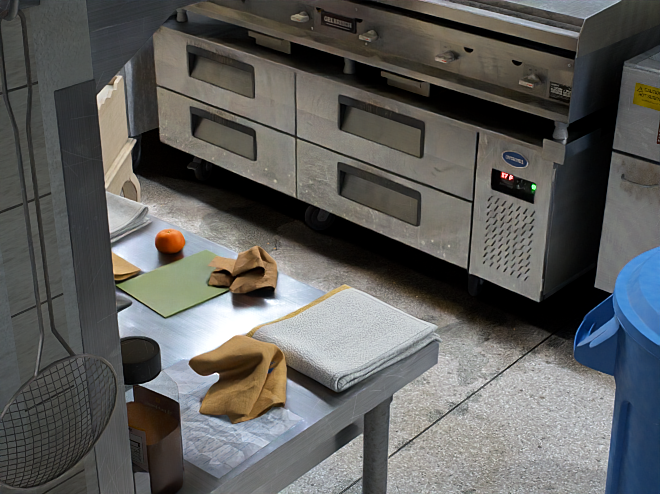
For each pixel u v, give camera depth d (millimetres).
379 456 1799
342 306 1795
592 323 2451
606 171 3396
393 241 4029
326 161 3793
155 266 1942
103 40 1236
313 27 3700
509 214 3380
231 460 1471
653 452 2236
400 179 3579
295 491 2810
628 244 3264
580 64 3015
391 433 3025
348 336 1717
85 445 1184
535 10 3169
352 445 2977
